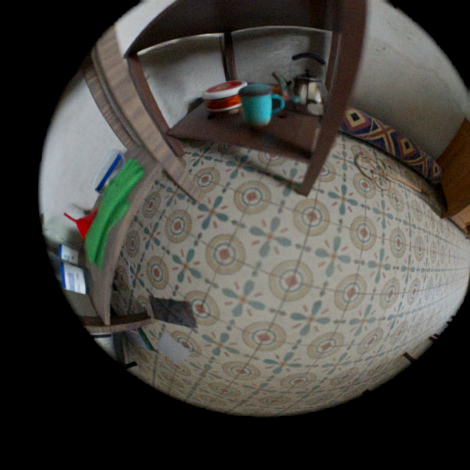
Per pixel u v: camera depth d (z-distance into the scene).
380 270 0.271
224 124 0.380
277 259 0.329
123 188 0.165
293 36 0.332
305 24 0.213
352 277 0.280
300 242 0.350
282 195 0.426
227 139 0.337
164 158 0.234
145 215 0.398
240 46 0.445
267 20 0.203
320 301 0.258
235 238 0.362
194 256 0.332
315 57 0.257
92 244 0.090
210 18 0.115
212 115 0.411
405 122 0.412
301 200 0.415
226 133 0.353
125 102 0.094
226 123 0.382
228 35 0.349
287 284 0.293
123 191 0.165
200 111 0.460
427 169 0.360
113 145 0.237
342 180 0.449
